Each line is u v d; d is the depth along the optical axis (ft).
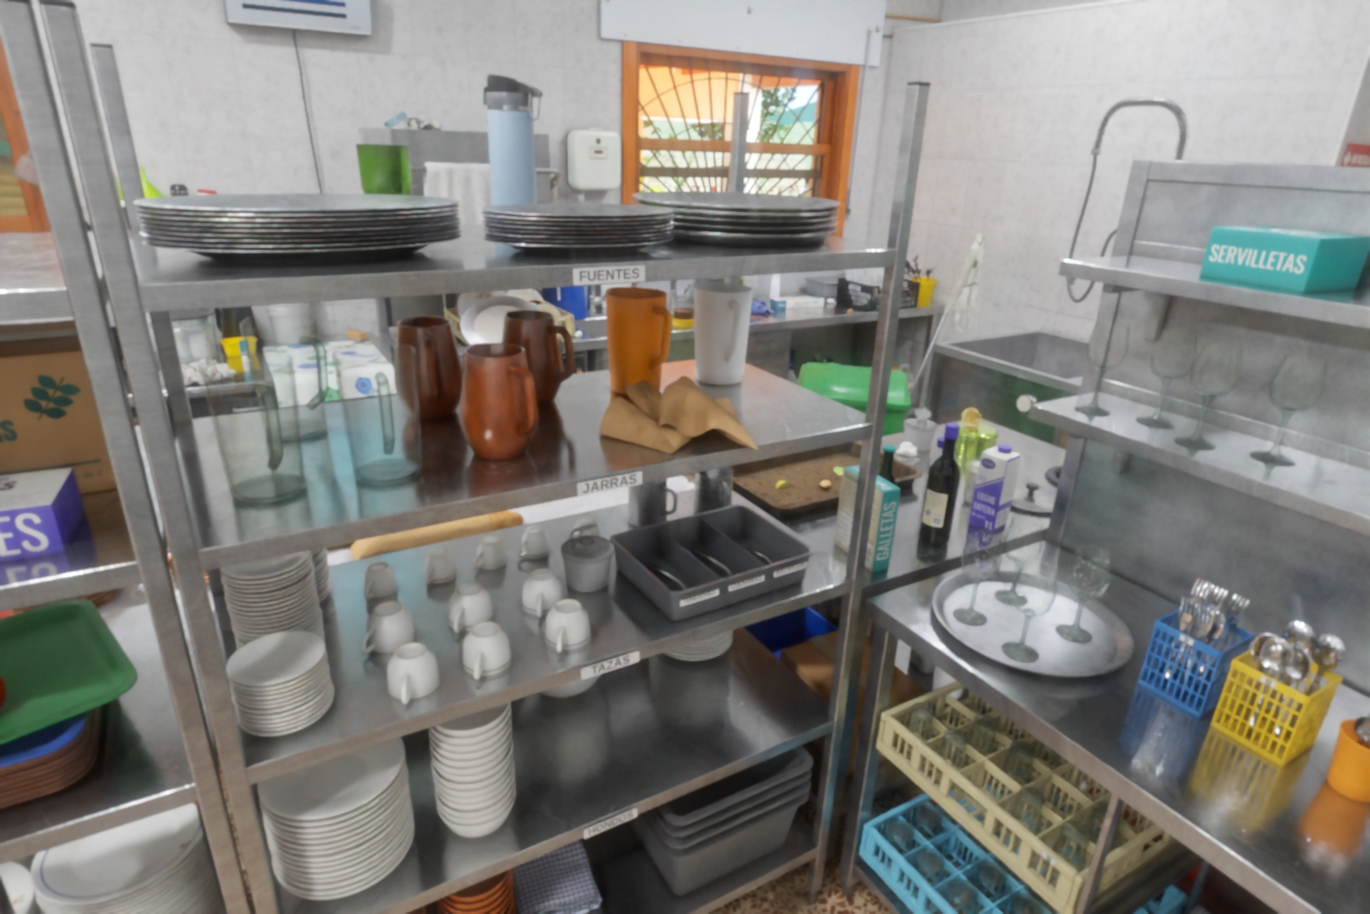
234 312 11.491
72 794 3.392
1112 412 5.368
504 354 4.183
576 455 4.222
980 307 15.615
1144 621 5.369
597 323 14.149
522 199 4.641
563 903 5.457
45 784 3.295
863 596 5.706
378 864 4.256
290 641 3.906
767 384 5.595
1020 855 4.877
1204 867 5.519
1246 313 4.938
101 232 2.646
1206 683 4.388
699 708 5.818
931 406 13.532
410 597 4.916
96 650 3.856
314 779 4.284
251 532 3.299
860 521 5.143
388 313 12.880
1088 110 13.119
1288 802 3.892
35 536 3.022
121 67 10.445
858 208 17.519
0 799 3.218
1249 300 4.213
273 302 2.983
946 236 16.047
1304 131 10.638
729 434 4.380
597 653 4.447
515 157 4.540
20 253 3.296
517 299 12.022
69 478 3.267
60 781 3.324
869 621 8.634
